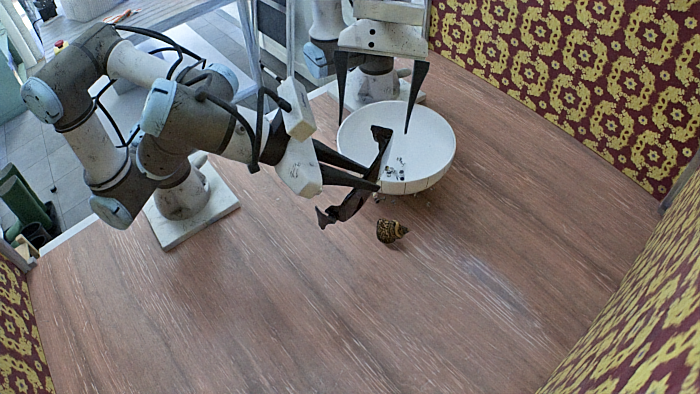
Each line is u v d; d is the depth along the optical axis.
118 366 0.641
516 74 1.035
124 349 0.663
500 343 0.667
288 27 2.065
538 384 0.614
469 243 0.799
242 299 0.734
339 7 0.828
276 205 0.871
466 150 0.962
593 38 0.794
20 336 0.593
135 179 0.652
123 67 0.530
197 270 0.773
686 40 0.618
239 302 0.730
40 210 1.643
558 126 1.010
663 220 0.731
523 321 0.690
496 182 0.897
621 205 0.845
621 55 0.757
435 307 0.716
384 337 0.684
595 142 0.936
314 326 0.700
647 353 0.230
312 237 0.818
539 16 0.879
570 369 0.486
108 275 0.763
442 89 1.114
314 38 0.864
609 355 0.338
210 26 2.974
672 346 0.194
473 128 1.011
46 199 1.894
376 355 0.664
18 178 1.497
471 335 0.679
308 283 0.754
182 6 1.566
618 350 0.319
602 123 0.891
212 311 0.718
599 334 0.494
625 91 0.795
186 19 1.570
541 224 0.821
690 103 0.672
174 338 0.682
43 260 0.783
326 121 1.037
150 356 0.658
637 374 0.217
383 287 0.745
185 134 0.418
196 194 0.820
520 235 0.806
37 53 2.905
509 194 0.874
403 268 0.769
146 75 0.531
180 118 0.406
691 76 0.644
